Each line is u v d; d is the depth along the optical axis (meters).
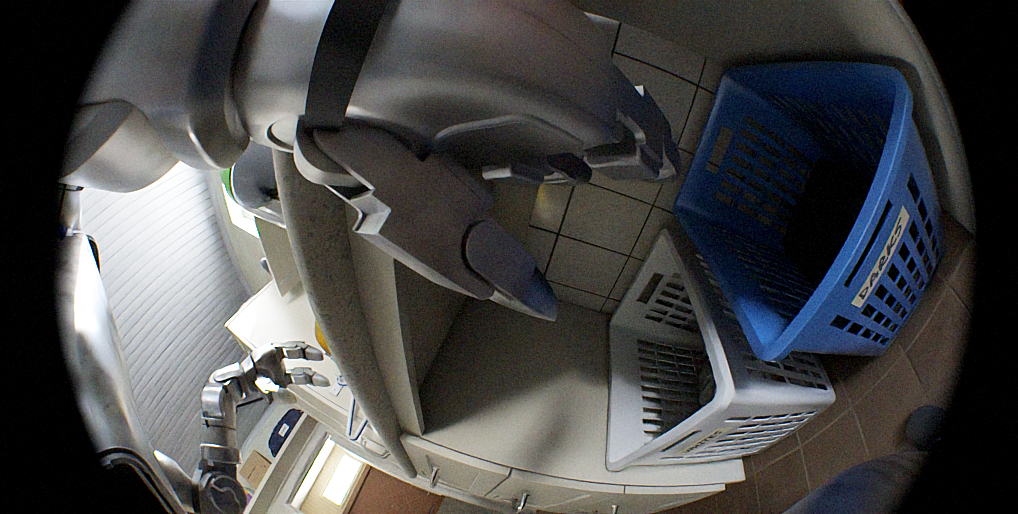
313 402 0.913
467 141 0.058
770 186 0.434
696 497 0.414
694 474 0.419
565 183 0.156
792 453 0.297
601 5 0.361
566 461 0.448
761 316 0.248
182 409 0.765
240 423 1.359
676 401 0.592
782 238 0.473
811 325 0.155
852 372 0.233
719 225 0.500
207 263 1.093
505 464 0.427
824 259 0.319
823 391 0.261
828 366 0.306
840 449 0.178
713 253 0.369
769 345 0.205
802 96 0.220
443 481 0.655
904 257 0.126
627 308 0.705
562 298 0.846
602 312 0.833
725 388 0.240
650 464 0.407
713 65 0.418
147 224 0.574
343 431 1.077
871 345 0.164
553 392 0.580
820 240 0.336
